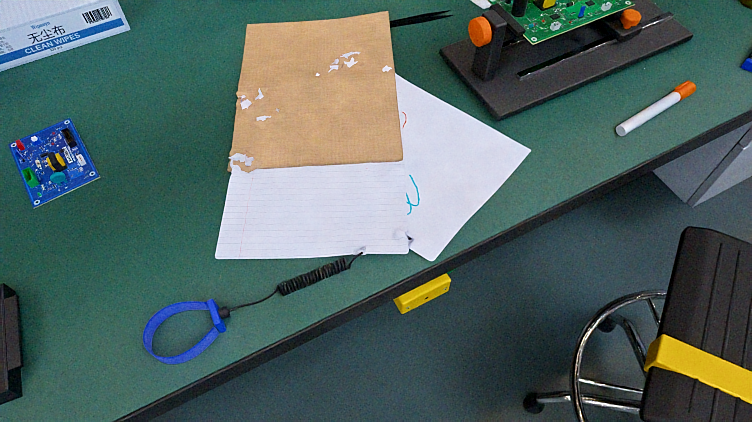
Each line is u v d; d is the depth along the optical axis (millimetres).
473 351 1297
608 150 664
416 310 1356
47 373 517
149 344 525
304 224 607
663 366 759
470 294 1379
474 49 742
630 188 1559
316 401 1235
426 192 629
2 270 579
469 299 1371
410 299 633
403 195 627
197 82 736
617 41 749
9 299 536
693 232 887
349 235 595
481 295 1377
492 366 1276
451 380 1259
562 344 1305
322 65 744
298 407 1228
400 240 586
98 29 773
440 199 620
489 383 1254
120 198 630
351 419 1213
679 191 1294
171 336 537
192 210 620
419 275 573
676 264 863
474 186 632
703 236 876
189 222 611
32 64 758
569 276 1405
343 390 1248
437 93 721
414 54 764
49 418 494
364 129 678
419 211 613
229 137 680
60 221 613
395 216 610
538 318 1342
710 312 797
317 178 641
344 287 565
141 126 692
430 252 580
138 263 582
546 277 1404
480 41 641
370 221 607
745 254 852
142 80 739
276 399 1238
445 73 742
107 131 688
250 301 557
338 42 772
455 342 1309
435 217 604
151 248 592
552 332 1321
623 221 1497
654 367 769
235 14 816
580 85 711
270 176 644
